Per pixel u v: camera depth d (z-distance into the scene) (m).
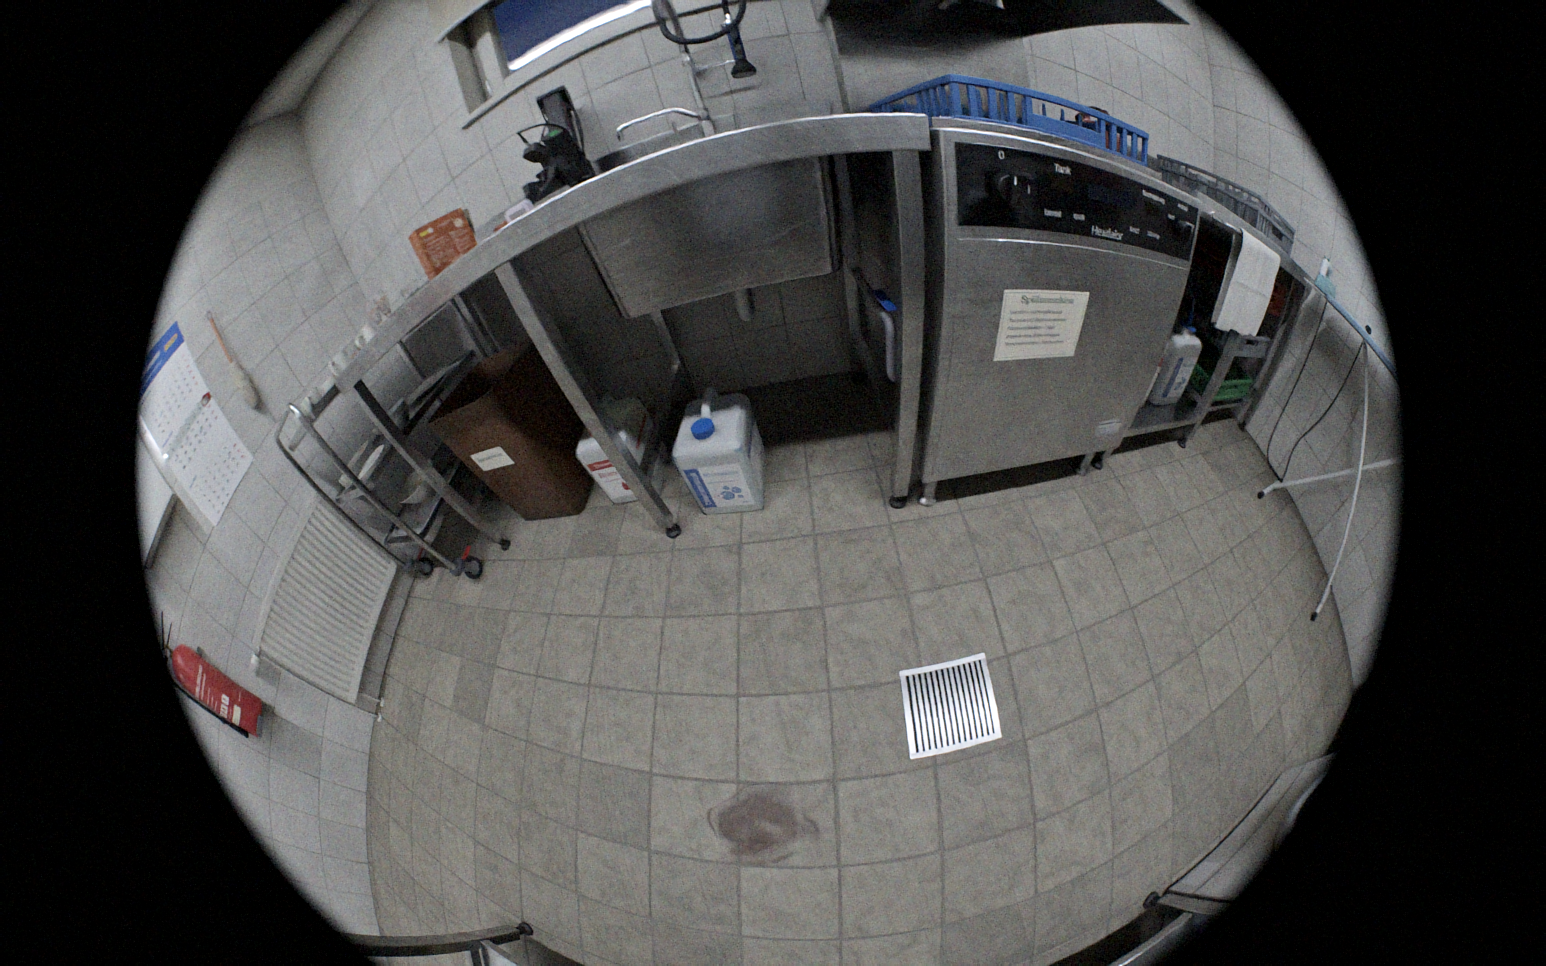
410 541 0.869
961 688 0.612
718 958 0.250
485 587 1.041
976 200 0.354
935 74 0.504
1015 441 0.705
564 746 0.652
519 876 0.359
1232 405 0.653
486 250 0.390
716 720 0.678
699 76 0.600
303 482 0.598
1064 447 0.719
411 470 1.227
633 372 1.392
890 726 0.601
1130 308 0.427
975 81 0.270
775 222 0.536
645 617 0.885
